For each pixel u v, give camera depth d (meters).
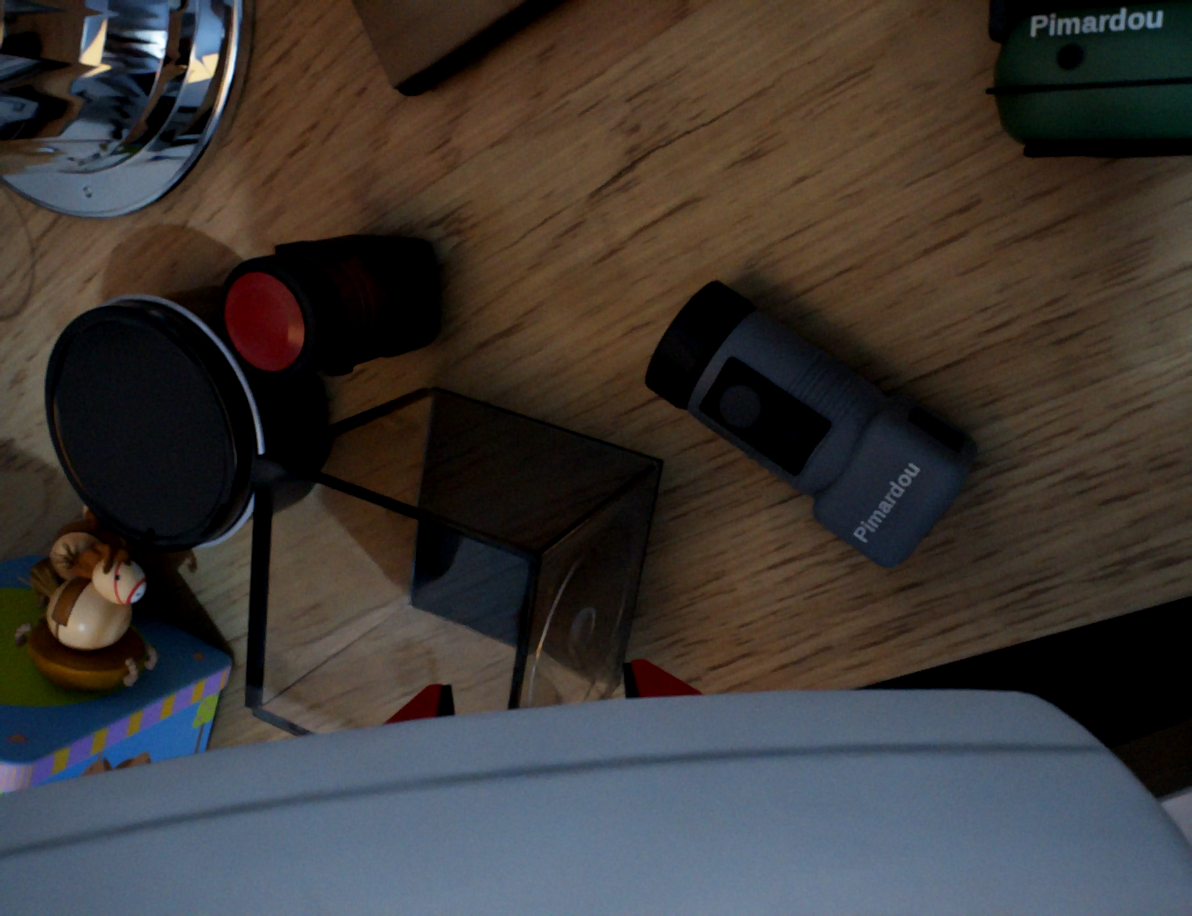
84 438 0.346
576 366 0.315
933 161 0.260
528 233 0.309
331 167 0.330
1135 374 0.256
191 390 0.322
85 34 0.296
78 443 0.348
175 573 0.409
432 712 0.228
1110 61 0.209
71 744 0.335
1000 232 0.259
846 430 0.257
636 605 0.330
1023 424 0.269
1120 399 0.258
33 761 0.322
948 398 0.275
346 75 0.319
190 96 0.336
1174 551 0.263
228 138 0.343
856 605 0.301
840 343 0.282
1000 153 0.254
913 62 0.256
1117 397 0.259
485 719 0.051
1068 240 0.253
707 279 0.292
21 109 0.294
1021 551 0.278
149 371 0.326
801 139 0.271
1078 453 0.266
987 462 0.275
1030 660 0.902
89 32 0.297
